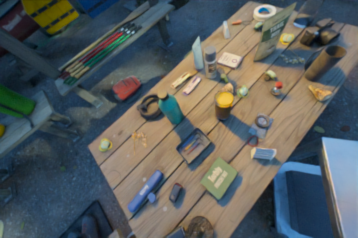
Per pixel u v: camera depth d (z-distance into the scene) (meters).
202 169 0.533
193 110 0.653
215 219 0.458
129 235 1.134
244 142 0.544
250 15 0.861
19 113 1.292
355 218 0.444
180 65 0.799
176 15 2.418
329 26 0.631
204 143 0.571
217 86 0.684
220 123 0.598
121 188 0.565
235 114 0.602
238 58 0.710
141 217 0.505
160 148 0.605
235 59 0.711
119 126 0.701
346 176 0.493
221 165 0.499
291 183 0.894
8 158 1.789
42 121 1.308
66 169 1.539
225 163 0.499
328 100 0.547
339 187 0.484
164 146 0.605
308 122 0.527
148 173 0.569
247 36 0.789
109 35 1.643
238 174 0.500
